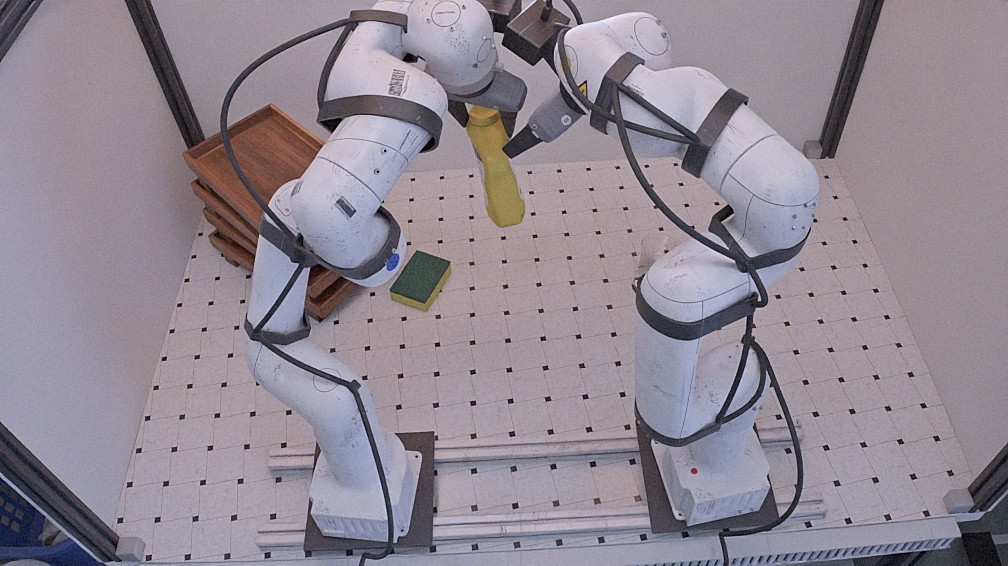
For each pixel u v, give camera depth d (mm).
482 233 1490
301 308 966
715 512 1044
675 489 1056
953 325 1164
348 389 904
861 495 1116
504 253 1455
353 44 787
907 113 1267
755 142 707
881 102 1358
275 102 1466
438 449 1170
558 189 1559
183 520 1136
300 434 1225
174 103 1423
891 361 1263
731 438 971
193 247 1500
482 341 1327
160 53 1338
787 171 688
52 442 997
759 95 1497
